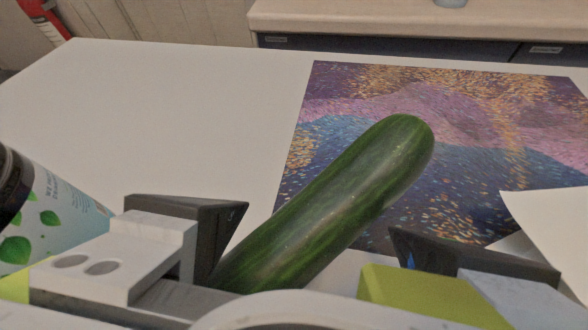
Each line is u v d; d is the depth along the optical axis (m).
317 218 0.104
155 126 0.299
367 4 0.467
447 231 0.199
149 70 0.380
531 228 0.152
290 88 0.333
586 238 0.150
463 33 0.428
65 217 0.104
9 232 0.084
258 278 0.100
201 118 0.304
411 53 0.492
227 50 0.407
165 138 0.286
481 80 0.320
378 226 0.205
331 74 0.345
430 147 0.106
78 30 1.343
